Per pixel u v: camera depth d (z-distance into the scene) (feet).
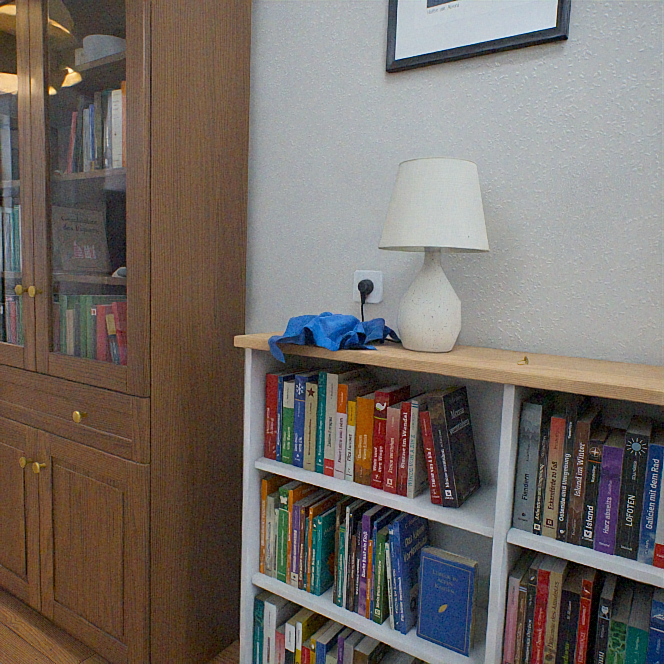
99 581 4.751
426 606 3.601
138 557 4.410
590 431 2.977
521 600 3.209
